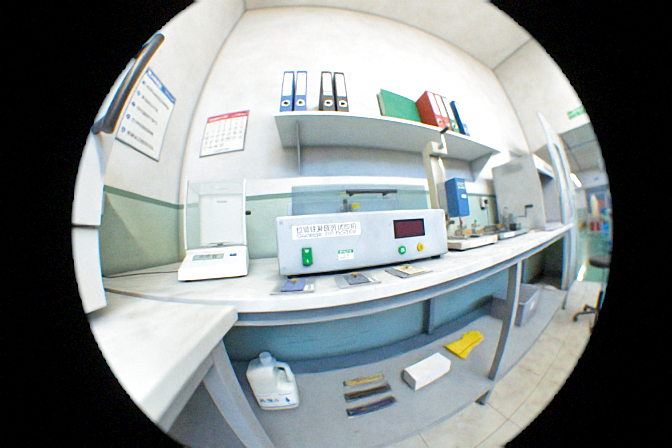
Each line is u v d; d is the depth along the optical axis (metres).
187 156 0.783
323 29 1.012
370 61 1.070
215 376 0.149
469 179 1.176
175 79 0.493
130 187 0.391
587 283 0.721
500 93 1.557
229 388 0.157
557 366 0.313
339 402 0.524
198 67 0.649
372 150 1.013
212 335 0.142
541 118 0.861
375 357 0.834
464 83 1.322
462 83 1.311
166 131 0.569
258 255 0.859
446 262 0.401
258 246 0.861
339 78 0.691
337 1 0.965
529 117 1.384
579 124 0.623
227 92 0.841
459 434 0.310
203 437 0.213
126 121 0.282
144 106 0.354
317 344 0.891
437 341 0.865
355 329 0.939
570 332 0.439
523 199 0.862
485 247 0.519
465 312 1.116
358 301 0.285
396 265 0.453
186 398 0.077
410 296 0.332
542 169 0.751
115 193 0.309
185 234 0.400
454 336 0.863
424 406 0.429
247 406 0.177
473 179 1.181
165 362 0.070
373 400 0.520
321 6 1.026
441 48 1.334
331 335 0.910
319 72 0.976
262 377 0.466
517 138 1.504
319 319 0.294
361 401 0.522
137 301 0.159
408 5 0.942
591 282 0.675
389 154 1.034
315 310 0.294
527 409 0.230
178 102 0.596
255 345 0.819
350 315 0.306
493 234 0.671
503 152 1.354
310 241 0.387
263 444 0.150
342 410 0.478
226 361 0.180
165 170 0.623
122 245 0.350
